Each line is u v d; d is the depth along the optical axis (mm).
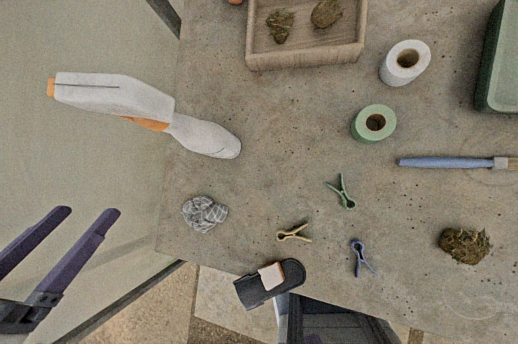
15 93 306
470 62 247
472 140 246
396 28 268
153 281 664
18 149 318
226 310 1181
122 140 501
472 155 246
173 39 622
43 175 354
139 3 489
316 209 298
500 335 240
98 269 486
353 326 718
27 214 340
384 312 274
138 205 583
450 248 239
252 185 326
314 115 299
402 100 267
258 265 324
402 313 268
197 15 353
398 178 269
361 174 281
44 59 333
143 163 579
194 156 356
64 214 234
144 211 611
